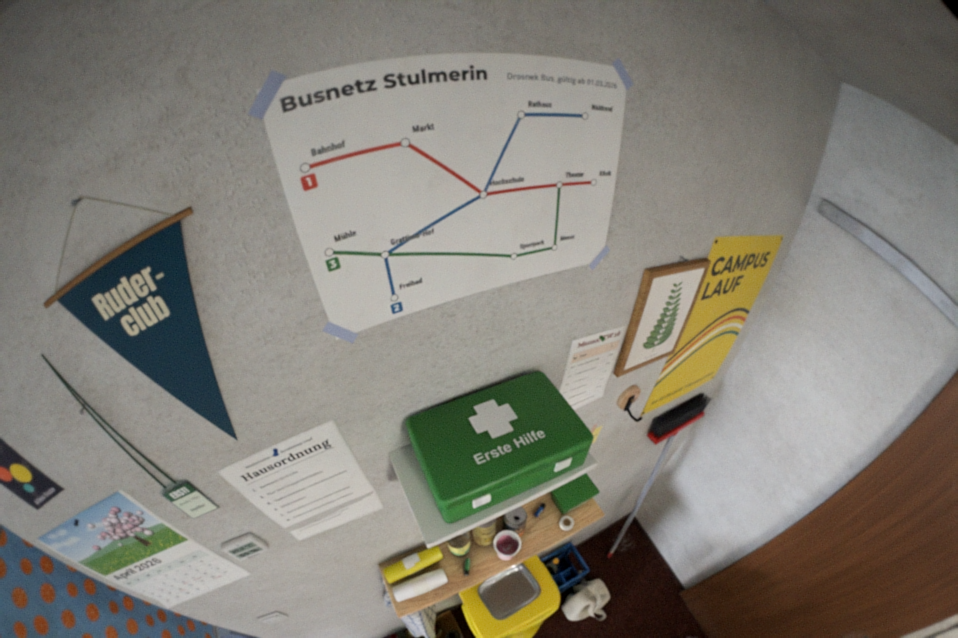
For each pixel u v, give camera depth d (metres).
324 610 1.104
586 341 0.647
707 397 1.155
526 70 0.254
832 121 0.387
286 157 0.243
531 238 0.430
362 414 0.536
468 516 0.546
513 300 0.502
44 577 0.416
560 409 0.569
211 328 0.326
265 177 0.248
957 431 0.348
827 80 0.285
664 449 1.286
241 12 0.118
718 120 0.358
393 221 0.341
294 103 0.208
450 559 0.986
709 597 1.600
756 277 0.763
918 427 0.476
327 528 0.717
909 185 0.286
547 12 0.202
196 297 0.293
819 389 0.816
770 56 0.254
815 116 0.371
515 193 0.372
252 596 0.813
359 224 0.327
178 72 0.132
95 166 0.143
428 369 0.530
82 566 0.429
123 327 0.260
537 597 1.289
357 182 0.292
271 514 0.604
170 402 0.356
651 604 1.878
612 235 0.479
